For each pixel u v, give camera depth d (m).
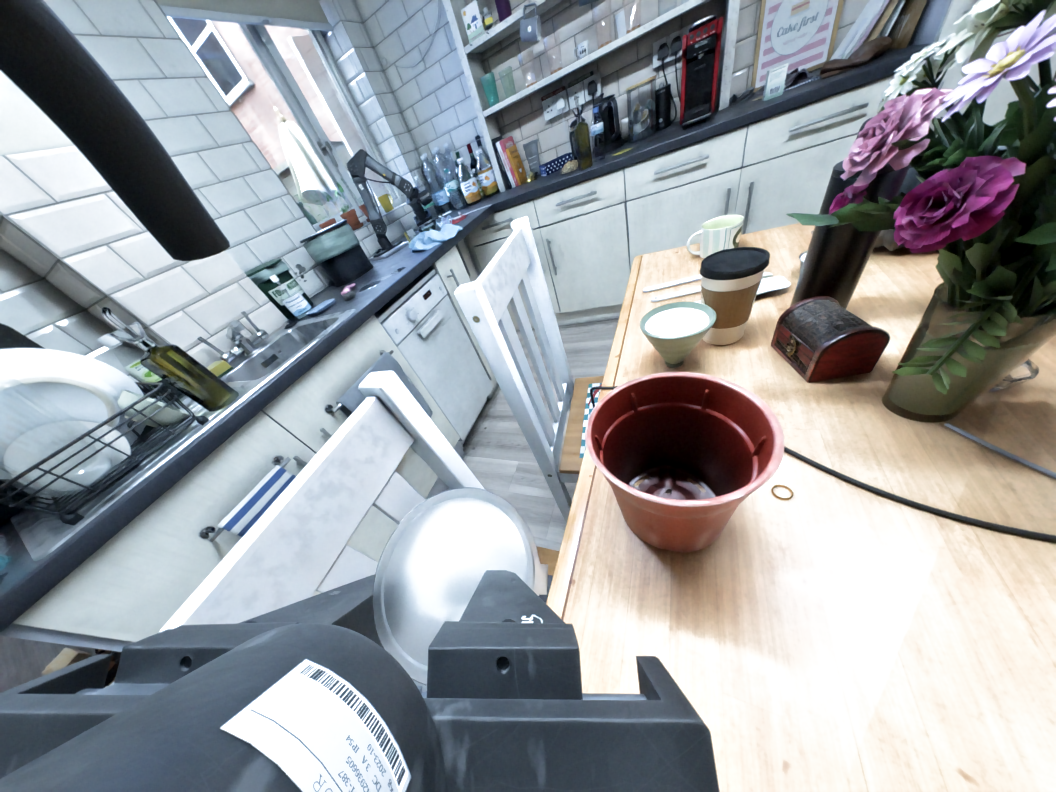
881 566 0.284
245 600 0.248
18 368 0.561
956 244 0.267
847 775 0.215
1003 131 0.255
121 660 0.070
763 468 0.244
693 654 0.284
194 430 0.731
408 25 1.715
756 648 0.274
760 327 0.557
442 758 0.053
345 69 1.799
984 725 0.212
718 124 1.241
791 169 1.279
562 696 0.063
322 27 1.607
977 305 0.267
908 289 0.505
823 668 0.253
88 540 0.537
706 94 1.335
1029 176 0.219
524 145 1.912
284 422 0.828
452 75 1.809
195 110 1.149
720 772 0.234
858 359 0.411
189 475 0.664
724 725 0.249
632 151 1.432
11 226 0.707
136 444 0.700
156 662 0.069
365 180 1.507
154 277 0.901
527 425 0.719
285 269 1.229
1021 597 0.245
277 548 0.269
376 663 0.053
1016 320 0.253
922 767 0.208
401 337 1.192
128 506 0.576
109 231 0.825
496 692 0.064
